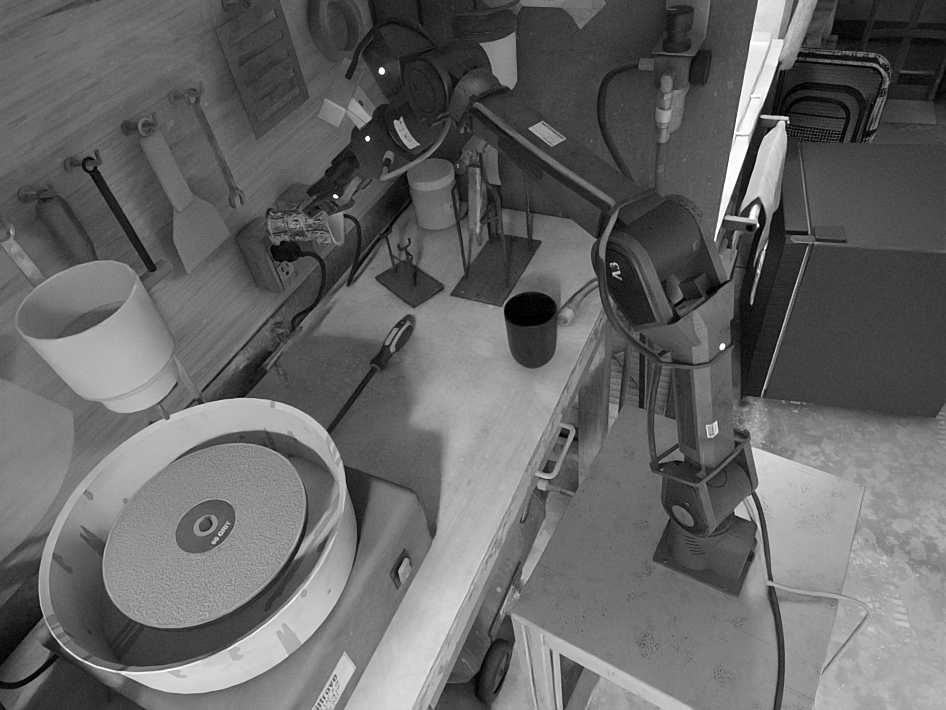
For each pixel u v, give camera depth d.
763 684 0.669
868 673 1.452
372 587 0.673
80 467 0.827
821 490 0.809
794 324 1.740
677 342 0.555
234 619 0.640
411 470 0.901
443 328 1.088
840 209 1.630
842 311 1.671
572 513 0.828
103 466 0.686
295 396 1.023
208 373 0.988
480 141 0.976
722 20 0.918
